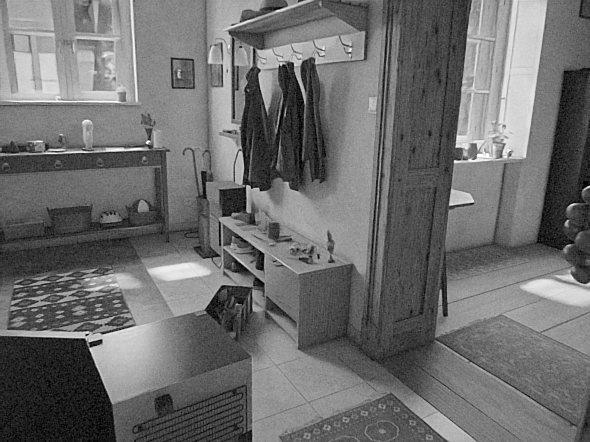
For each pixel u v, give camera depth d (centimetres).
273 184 324.5
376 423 187.0
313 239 282.0
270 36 304.7
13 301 286.1
